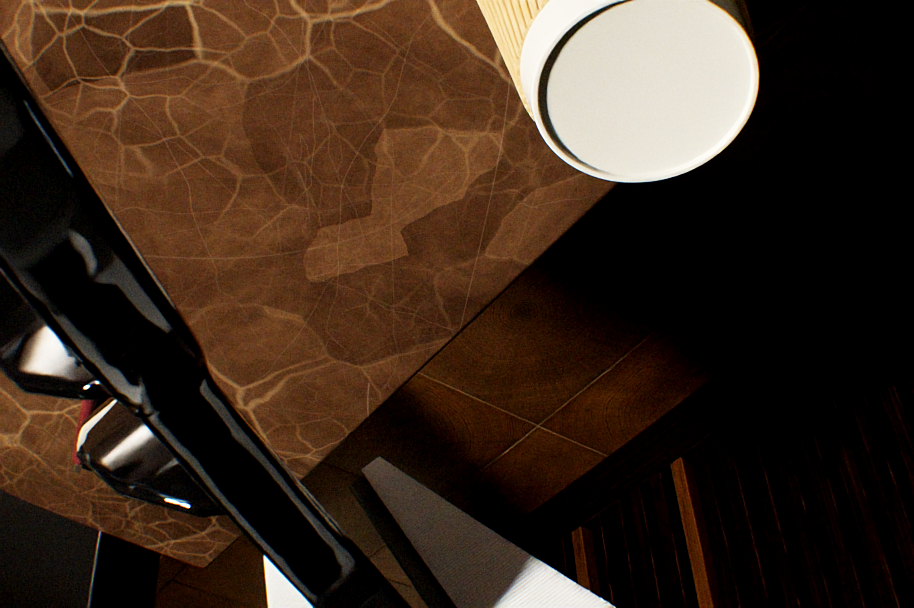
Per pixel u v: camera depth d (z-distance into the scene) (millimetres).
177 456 56
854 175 1505
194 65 411
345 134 442
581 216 483
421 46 413
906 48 1340
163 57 407
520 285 1631
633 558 1797
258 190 460
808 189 1521
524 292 1643
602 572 1830
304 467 611
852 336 1604
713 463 1746
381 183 462
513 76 324
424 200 471
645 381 1818
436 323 528
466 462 1958
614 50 294
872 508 1409
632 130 315
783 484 1568
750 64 299
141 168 447
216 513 71
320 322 523
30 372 65
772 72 1367
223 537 665
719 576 1629
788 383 1657
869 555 1362
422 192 467
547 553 1999
